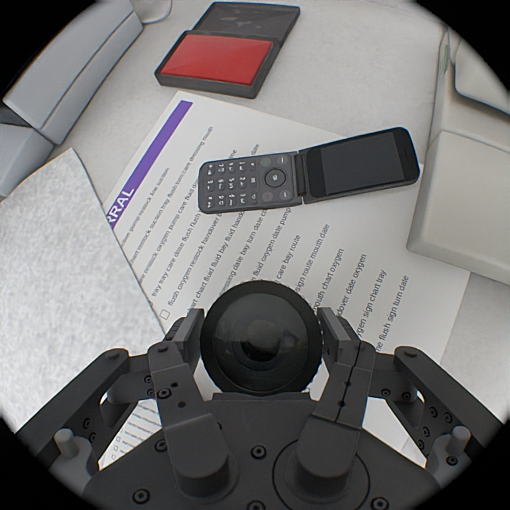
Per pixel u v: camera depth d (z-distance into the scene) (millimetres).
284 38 244
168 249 209
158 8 303
